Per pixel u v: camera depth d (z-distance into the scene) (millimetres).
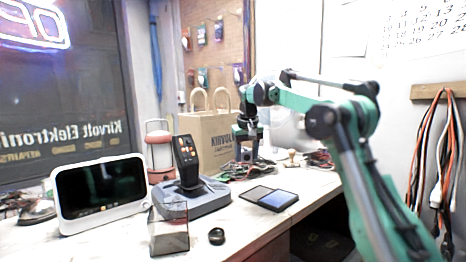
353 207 295
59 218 571
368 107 299
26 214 646
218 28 1474
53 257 518
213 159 931
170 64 2010
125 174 650
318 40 1069
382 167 984
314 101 379
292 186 818
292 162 1005
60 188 567
